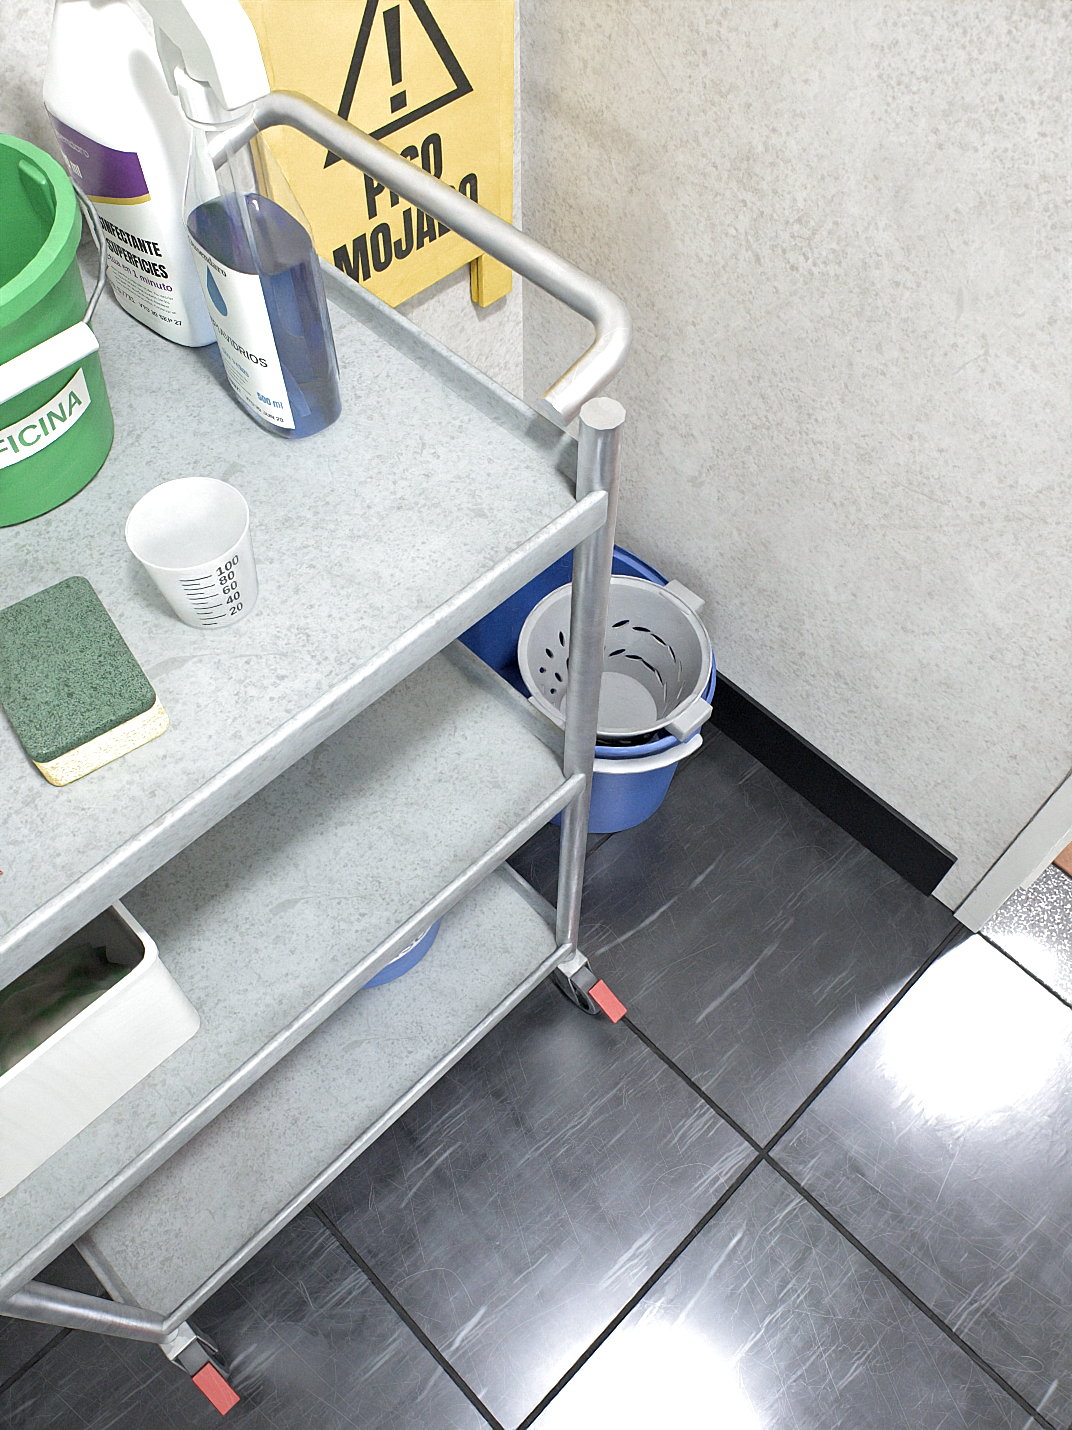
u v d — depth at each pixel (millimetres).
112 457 674
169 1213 1117
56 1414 1144
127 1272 1089
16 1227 753
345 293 738
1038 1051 1344
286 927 866
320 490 660
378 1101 1176
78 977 786
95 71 586
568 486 663
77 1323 864
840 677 1311
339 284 737
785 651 1360
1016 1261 1223
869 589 1179
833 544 1177
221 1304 1199
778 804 1518
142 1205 1121
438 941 1269
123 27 581
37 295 536
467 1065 1334
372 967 840
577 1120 1302
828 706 1364
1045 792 1170
